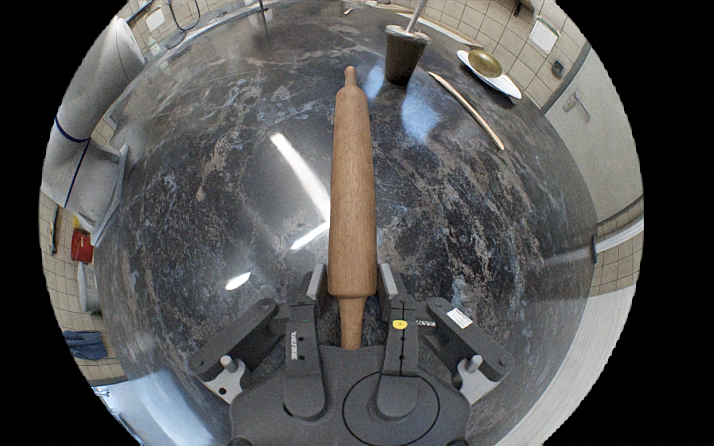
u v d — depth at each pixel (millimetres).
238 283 153
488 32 489
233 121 216
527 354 118
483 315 144
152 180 188
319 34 326
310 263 161
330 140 203
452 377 51
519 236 172
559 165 228
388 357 53
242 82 250
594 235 161
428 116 224
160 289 143
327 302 151
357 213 136
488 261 162
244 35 367
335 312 149
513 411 78
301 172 189
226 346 57
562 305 133
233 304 146
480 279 157
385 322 146
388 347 57
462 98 240
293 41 311
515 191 192
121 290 131
